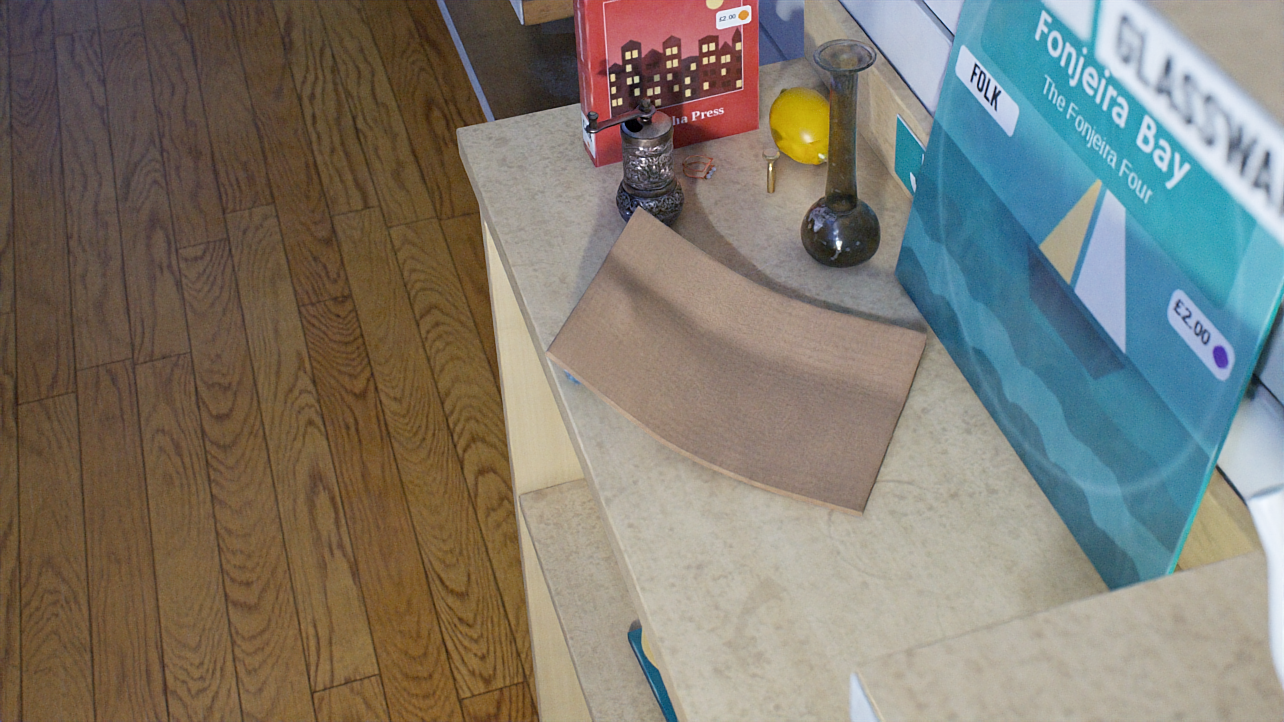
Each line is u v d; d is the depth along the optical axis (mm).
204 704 1956
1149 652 660
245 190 2737
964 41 1074
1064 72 971
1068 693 646
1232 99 401
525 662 1981
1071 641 665
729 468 1030
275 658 2002
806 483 1024
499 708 1933
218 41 3104
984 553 982
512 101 1872
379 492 2202
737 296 1133
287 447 2274
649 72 1265
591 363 1044
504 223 1246
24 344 2464
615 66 1253
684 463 1047
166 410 2341
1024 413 1029
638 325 1080
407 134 2842
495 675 1968
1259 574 687
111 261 2607
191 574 2109
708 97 1295
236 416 2325
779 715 901
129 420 2329
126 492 2223
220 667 1996
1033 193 1007
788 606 957
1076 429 978
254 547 2138
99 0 3240
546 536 1505
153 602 2077
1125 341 929
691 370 1080
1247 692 644
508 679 1963
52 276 2584
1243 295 836
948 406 1077
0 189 2768
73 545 2156
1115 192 930
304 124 2879
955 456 1043
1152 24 428
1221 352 854
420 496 2193
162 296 2535
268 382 2376
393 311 2484
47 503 2215
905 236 1161
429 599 2060
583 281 1189
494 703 1938
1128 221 921
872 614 951
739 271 1191
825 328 1119
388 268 2563
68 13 3206
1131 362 925
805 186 1266
